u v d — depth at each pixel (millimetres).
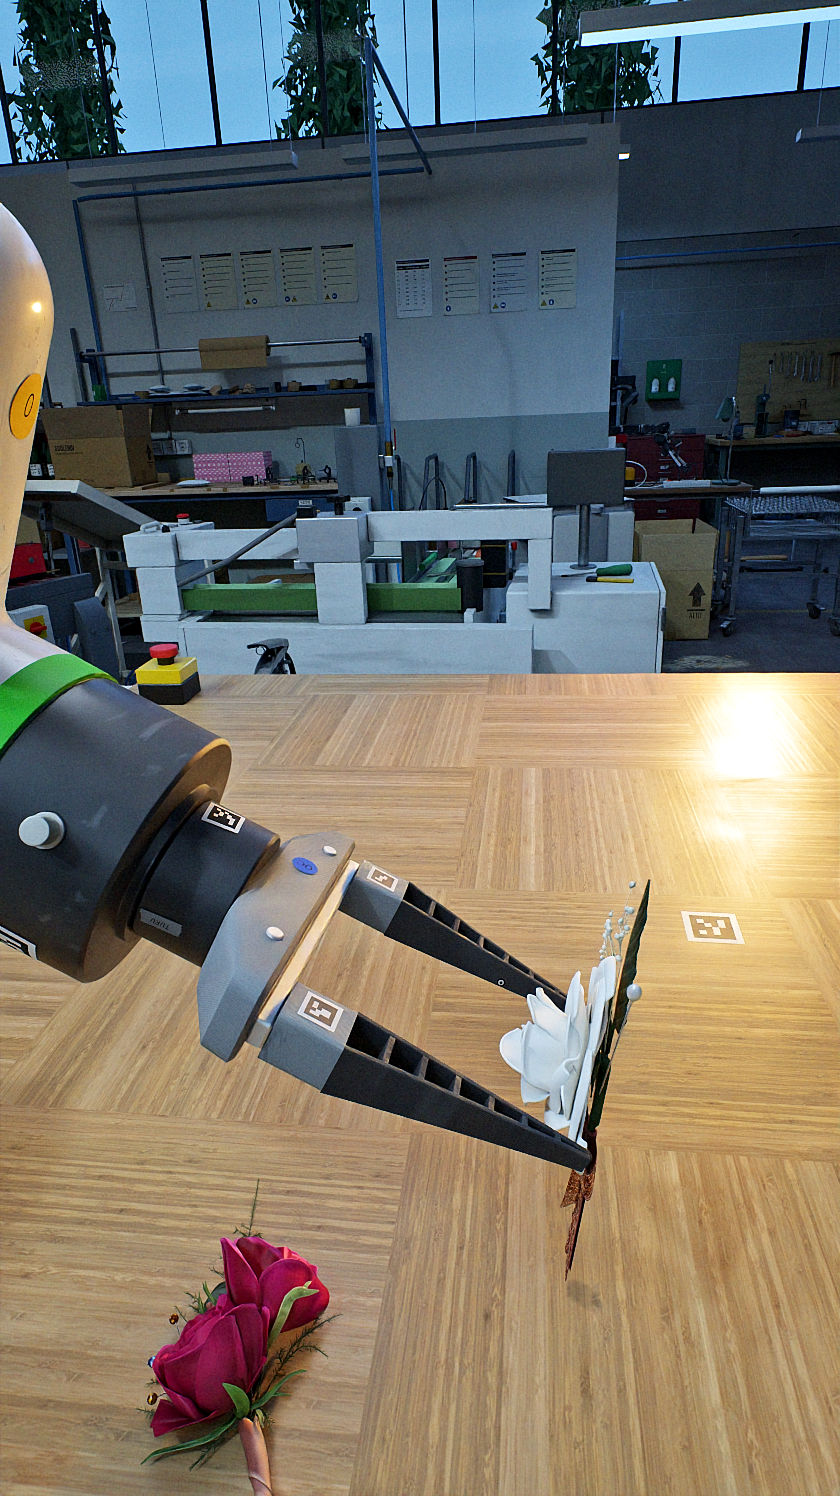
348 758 1014
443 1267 406
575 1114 273
